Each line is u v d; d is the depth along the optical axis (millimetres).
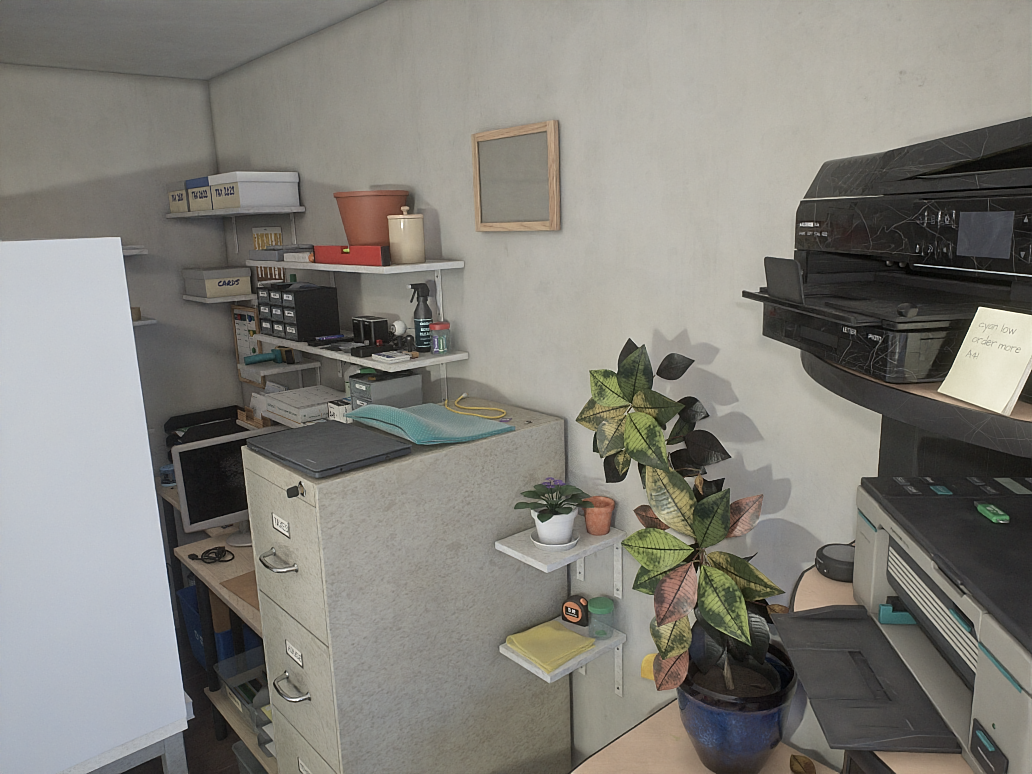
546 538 1748
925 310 675
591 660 2012
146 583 1614
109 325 1500
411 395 2295
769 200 1415
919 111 1198
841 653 878
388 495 1601
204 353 3493
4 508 1424
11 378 1403
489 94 1956
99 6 2184
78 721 1561
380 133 2368
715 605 1299
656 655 1470
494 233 2030
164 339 3372
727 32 1425
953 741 717
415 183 2269
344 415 1922
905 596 880
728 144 1461
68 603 1519
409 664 1699
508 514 1831
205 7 2230
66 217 3066
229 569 2468
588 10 1667
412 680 1711
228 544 2650
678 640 1410
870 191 812
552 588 1968
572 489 1769
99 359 1497
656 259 1636
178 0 2153
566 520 1725
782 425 1471
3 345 1388
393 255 2094
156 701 1662
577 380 1880
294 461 1568
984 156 657
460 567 1756
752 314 1481
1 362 1390
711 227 1519
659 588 1372
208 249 3441
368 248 2050
